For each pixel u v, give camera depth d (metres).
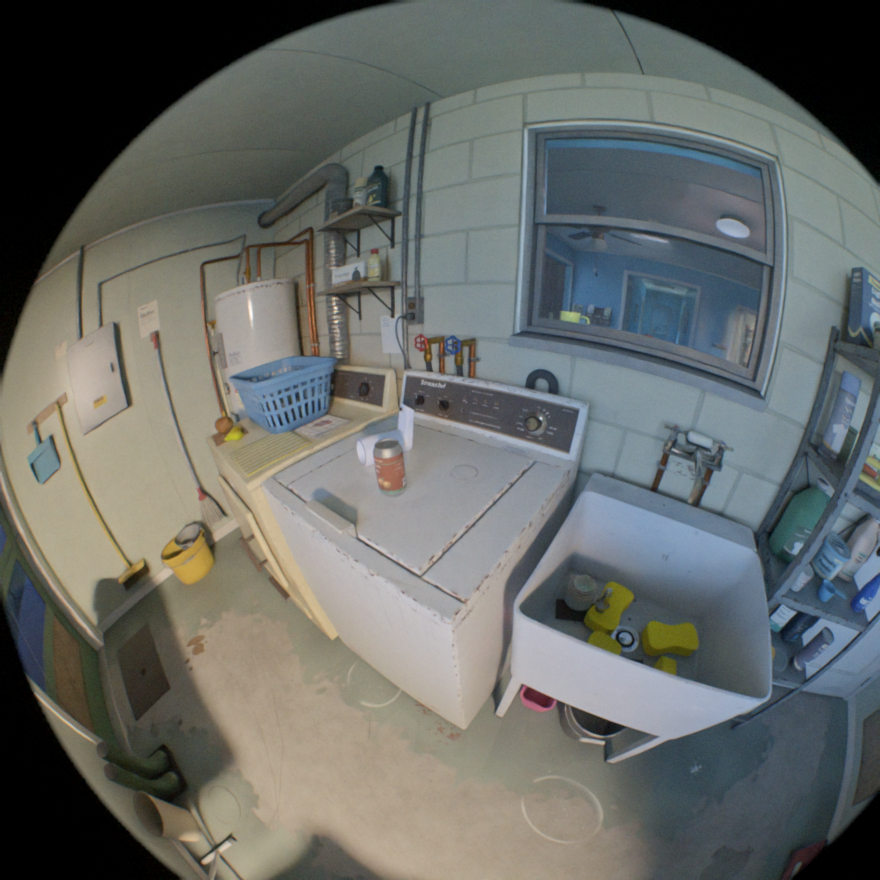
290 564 0.919
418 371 1.041
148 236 0.456
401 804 0.657
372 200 0.735
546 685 0.619
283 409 0.916
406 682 0.900
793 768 0.429
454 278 0.904
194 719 0.661
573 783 0.744
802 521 0.528
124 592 0.930
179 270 0.798
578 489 1.068
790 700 0.767
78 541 0.582
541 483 0.754
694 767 0.686
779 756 0.537
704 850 0.304
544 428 0.859
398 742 0.879
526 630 0.514
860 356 0.249
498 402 0.915
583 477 1.035
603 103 0.311
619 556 0.868
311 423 1.033
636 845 0.450
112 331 0.535
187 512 1.404
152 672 0.723
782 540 0.592
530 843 0.537
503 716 0.999
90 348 0.431
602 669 0.463
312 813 0.532
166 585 1.226
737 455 0.704
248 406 0.990
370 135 0.638
